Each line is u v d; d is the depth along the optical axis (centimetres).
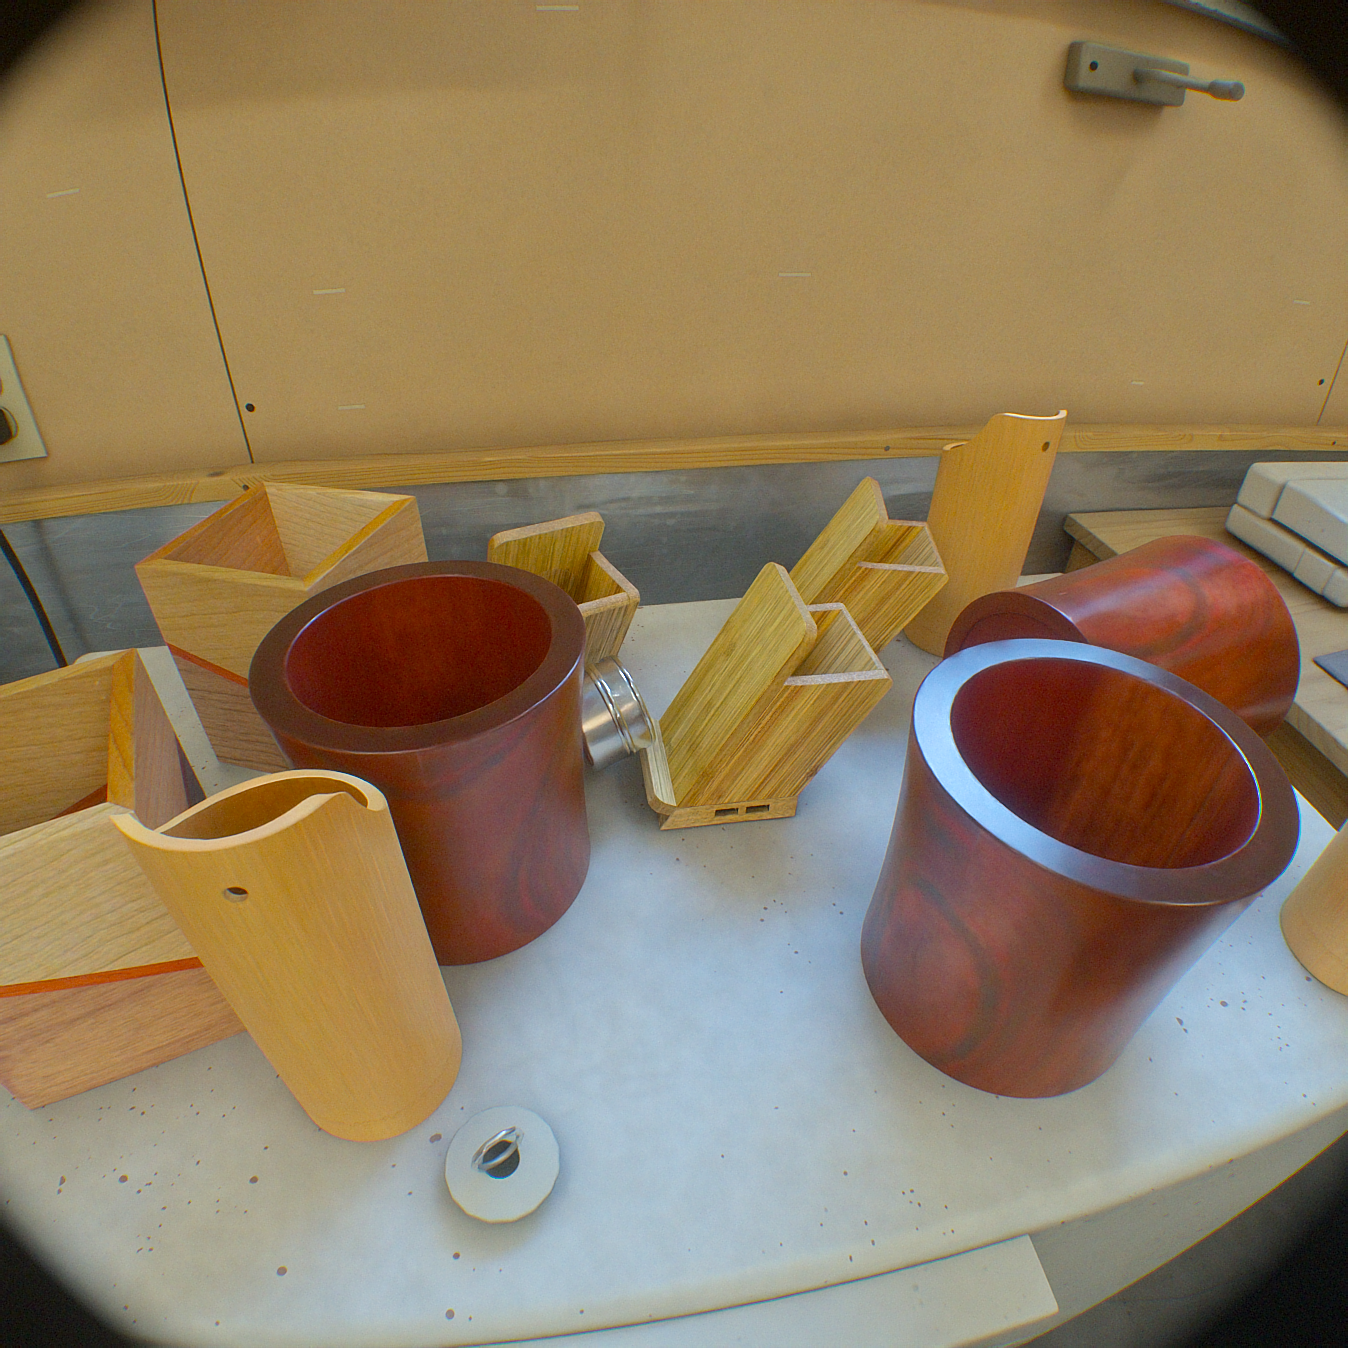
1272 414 83.0
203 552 46.1
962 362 74.0
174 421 65.0
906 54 57.2
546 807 36.4
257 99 52.1
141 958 30.3
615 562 77.6
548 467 70.3
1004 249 67.9
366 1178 30.5
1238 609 42.1
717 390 71.9
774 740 43.6
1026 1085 32.7
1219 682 40.9
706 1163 31.5
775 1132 32.6
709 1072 34.9
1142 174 65.2
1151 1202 34.2
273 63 50.9
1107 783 37.0
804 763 45.0
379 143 55.6
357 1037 27.1
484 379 67.9
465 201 59.2
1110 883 24.5
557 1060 35.3
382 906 25.7
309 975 24.2
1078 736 36.9
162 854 20.0
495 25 52.2
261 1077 33.9
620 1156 31.7
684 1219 29.6
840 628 47.2
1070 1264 41.5
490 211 59.9
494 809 33.6
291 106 52.9
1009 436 50.7
